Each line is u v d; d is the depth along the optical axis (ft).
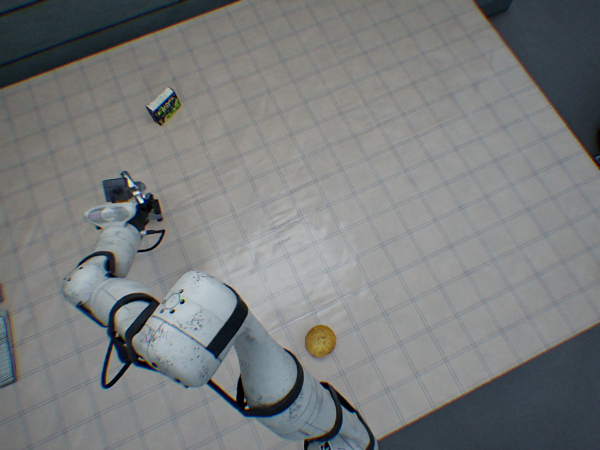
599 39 8.137
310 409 1.960
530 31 8.203
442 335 3.598
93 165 4.098
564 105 7.700
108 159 4.117
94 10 4.681
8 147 4.163
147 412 3.428
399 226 3.894
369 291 3.714
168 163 4.100
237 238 3.868
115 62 4.459
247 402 1.948
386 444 6.036
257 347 1.745
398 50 4.485
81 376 3.514
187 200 3.983
